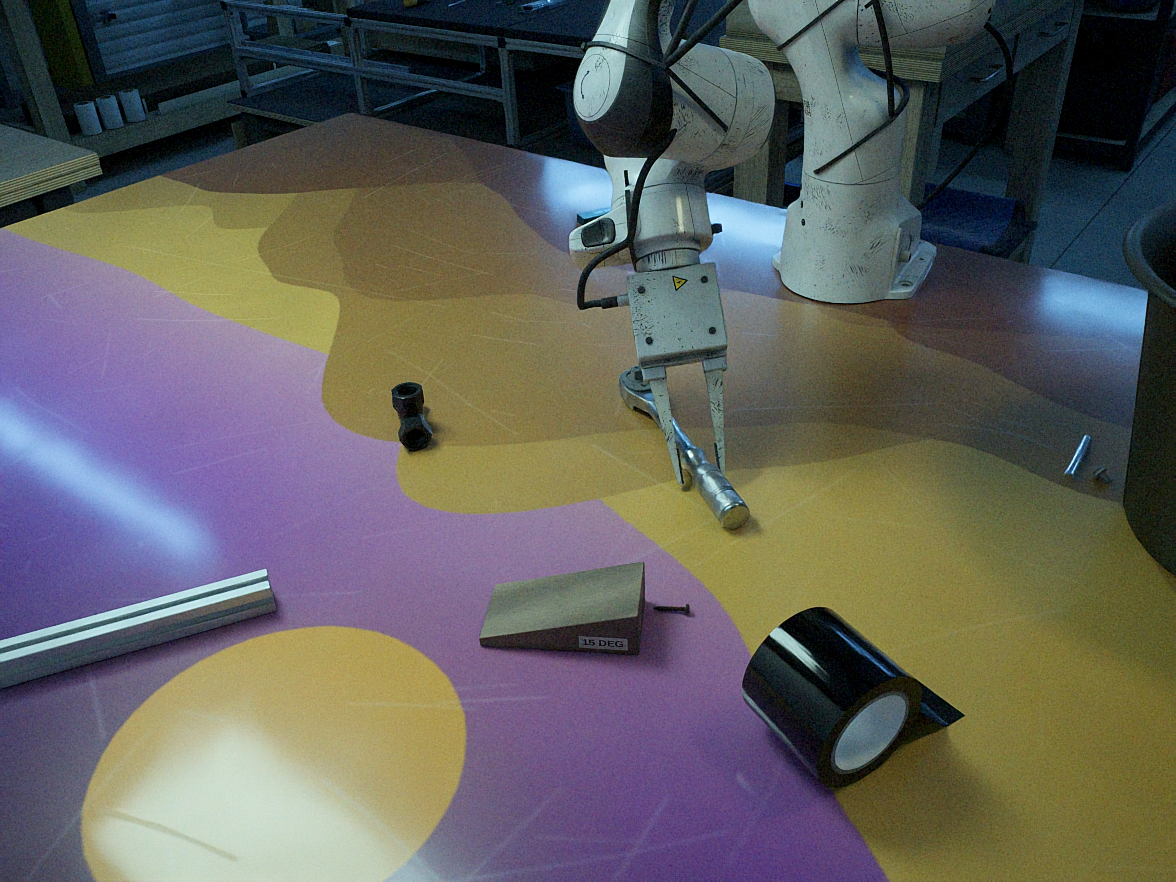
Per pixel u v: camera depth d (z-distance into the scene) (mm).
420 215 1498
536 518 882
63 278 1369
